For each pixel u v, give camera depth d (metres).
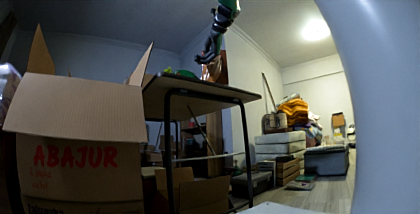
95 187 0.309
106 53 2.714
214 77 0.769
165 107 0.556
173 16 2.409
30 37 1.502
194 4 2.171
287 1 1.982
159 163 2.603
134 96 0.408
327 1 0.086
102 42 2.655
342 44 0.088
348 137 2.792
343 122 3.117
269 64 4.002
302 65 4.205
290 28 2.680
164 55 3.554
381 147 0.053
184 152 2.794
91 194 0.296
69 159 0.279
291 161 1.544
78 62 2.317
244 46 3.024
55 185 0.234
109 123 0.317
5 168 0.131
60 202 0.237
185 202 0.565
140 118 0.377
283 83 4.645
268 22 2.585
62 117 0.247
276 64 4.284
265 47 3.474
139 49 3.179
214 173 2.151
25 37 1.400
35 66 0.272
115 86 0.389
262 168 1.555
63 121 0.244
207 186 0.621
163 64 3.512
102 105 0.332
